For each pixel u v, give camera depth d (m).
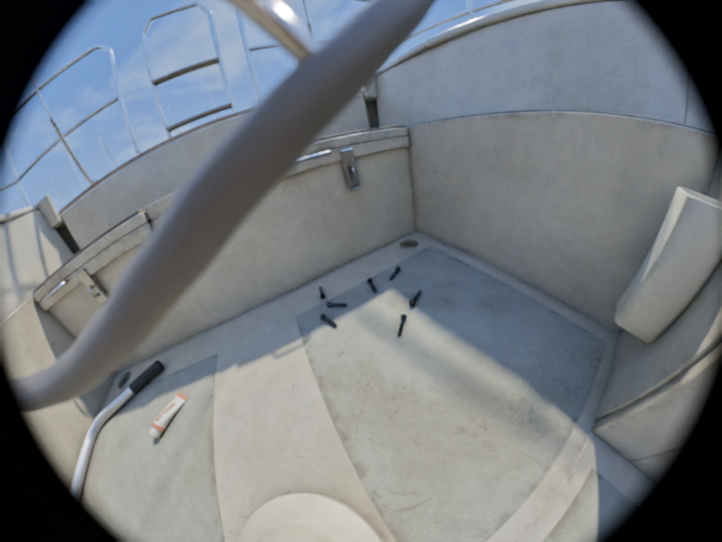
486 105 0.438
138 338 0.052
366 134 0.489
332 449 0.215
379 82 0.734
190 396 0.297
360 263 0.648
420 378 0.292
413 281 0.514
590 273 0.244
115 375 0.324
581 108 0.233
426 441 0.202
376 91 0.766
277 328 0.463
